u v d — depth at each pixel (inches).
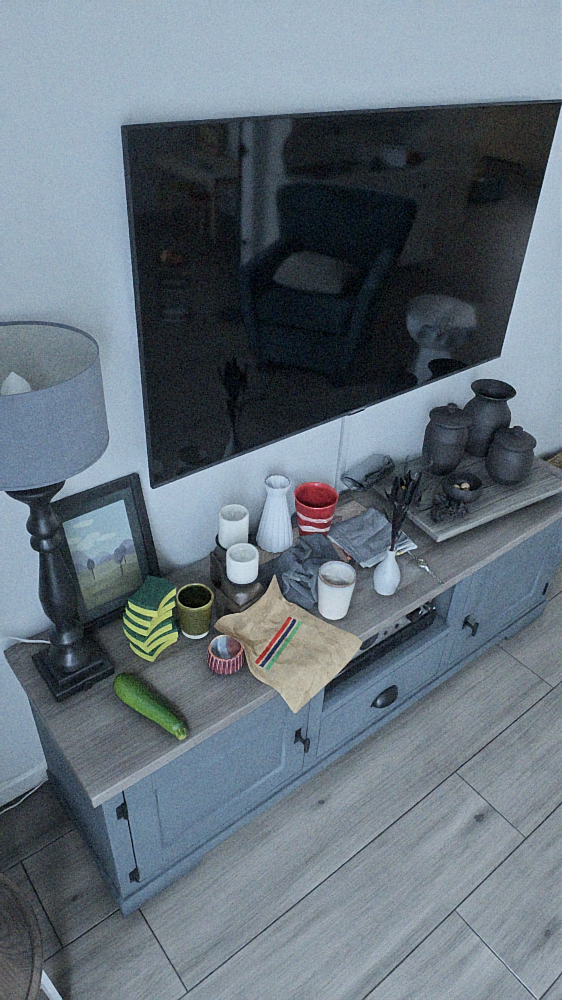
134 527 61.56
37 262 46.00
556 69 68.68
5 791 69.90
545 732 80.53
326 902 64.35
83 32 40.76
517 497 77.80
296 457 73.46
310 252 57.31
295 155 51.62
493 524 76.55
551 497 81.20
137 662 58.96
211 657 57.49
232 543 62.10
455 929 62.79
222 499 69.41
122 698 54.48
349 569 63.15
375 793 73.55
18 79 39.88
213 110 48.38
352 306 63.71
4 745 67.24
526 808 72.72
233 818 66.90
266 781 67.39
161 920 62.49
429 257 67.07
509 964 60.53
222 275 52.94
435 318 72.54
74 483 56.98
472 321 77.10
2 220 43.27
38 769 71.60
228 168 48.67
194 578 67.67
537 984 59.29
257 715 59.54
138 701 53.83
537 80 67.74
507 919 63.62
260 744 62.71
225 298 54.21
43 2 38.69
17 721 66.72
